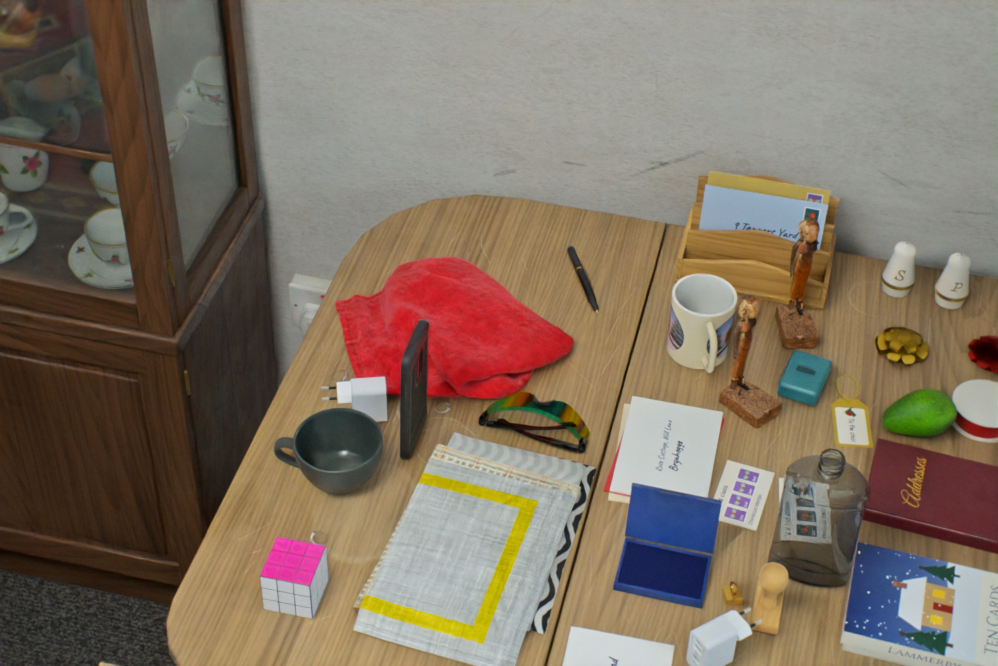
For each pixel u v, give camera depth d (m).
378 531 1.926
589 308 2.218
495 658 1.790
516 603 1.832
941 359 2.161
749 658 1.807
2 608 2.759
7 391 2.443
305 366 2.124
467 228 2.336
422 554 1.880
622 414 2.070
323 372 2.117
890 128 2.205
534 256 2.294
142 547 2.616
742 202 2.223
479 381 2.078
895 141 2.216
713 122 2.265
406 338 2.127
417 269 2.200
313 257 2.610
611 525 1.940
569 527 1.931
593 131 2.322
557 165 2.376
